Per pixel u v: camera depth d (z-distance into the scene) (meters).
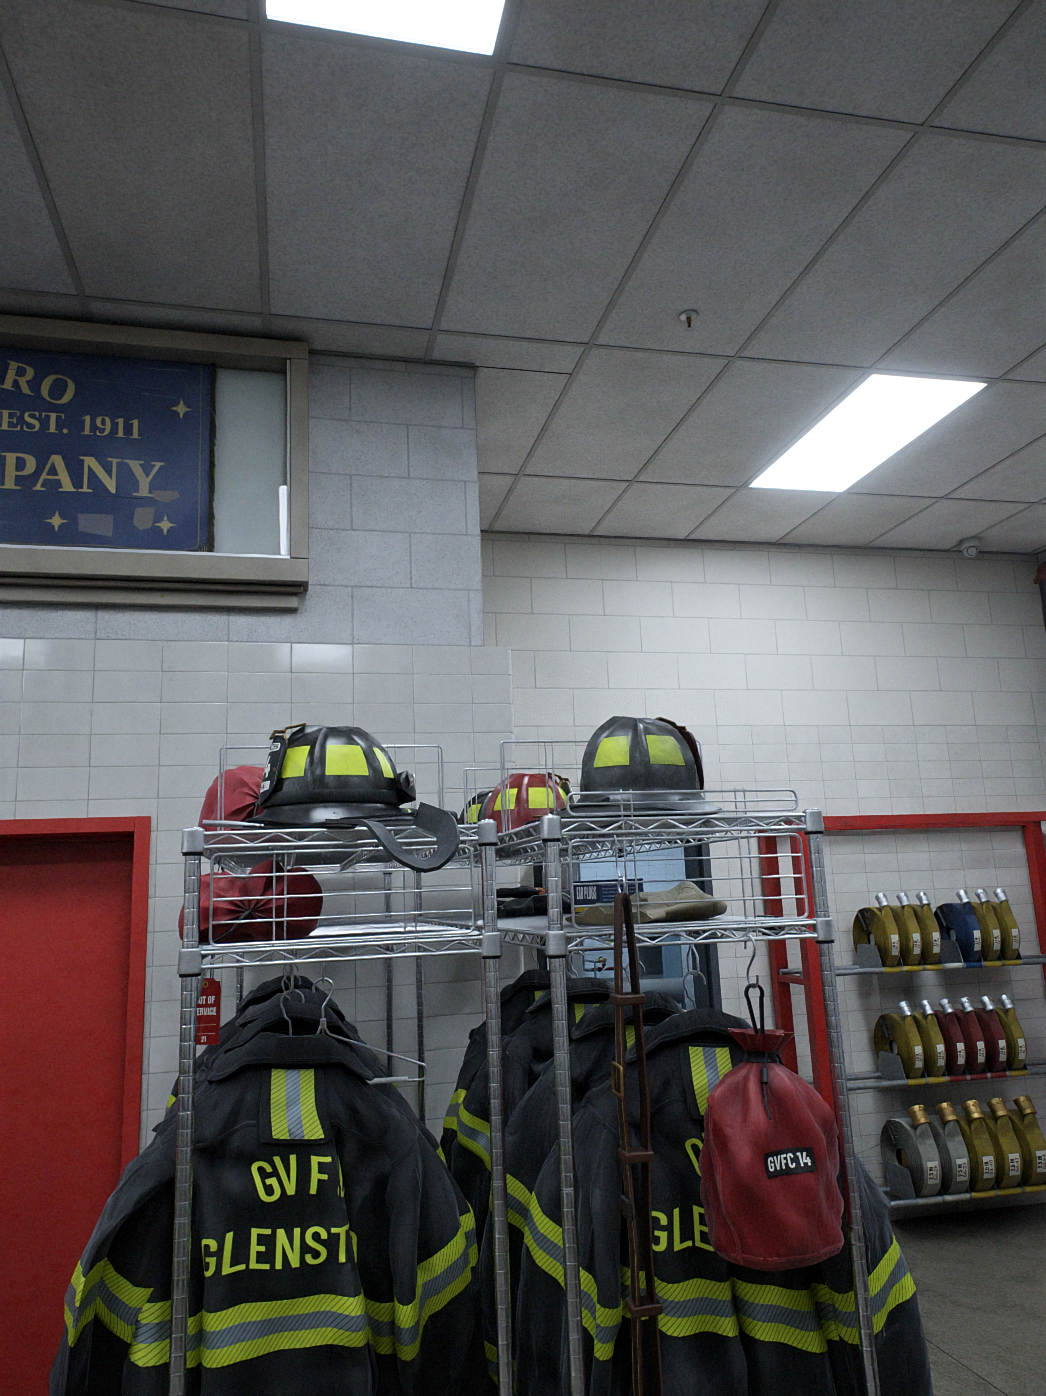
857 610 6.242
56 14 2.367
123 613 3.473
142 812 3.357
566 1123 1.576
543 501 5.366
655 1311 1.539
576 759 5.630
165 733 3.425
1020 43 2.564
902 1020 5.401
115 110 2.646
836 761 6.000
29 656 3.374
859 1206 1.659
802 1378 1.690
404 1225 1.721
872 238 3.294
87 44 2.448
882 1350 1.697
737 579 6.093
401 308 3.565
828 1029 1.715
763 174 2.975
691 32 2.479
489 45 2.497
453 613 3.746
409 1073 3.385
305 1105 1.760
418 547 3.765
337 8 2.380
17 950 3.387
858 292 3.588
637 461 4.918
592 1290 1.683
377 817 1.703
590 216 3.123
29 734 3.327
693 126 2.778
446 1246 1.753
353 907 3.451
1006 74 2.658
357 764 1.852
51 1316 3.207
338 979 3.393
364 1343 1.651
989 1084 5.808
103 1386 1.647
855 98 2.709
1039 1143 5.331
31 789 3.294
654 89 2.640
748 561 6.135
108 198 2.965
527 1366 1.801
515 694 5.624
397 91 2.618
